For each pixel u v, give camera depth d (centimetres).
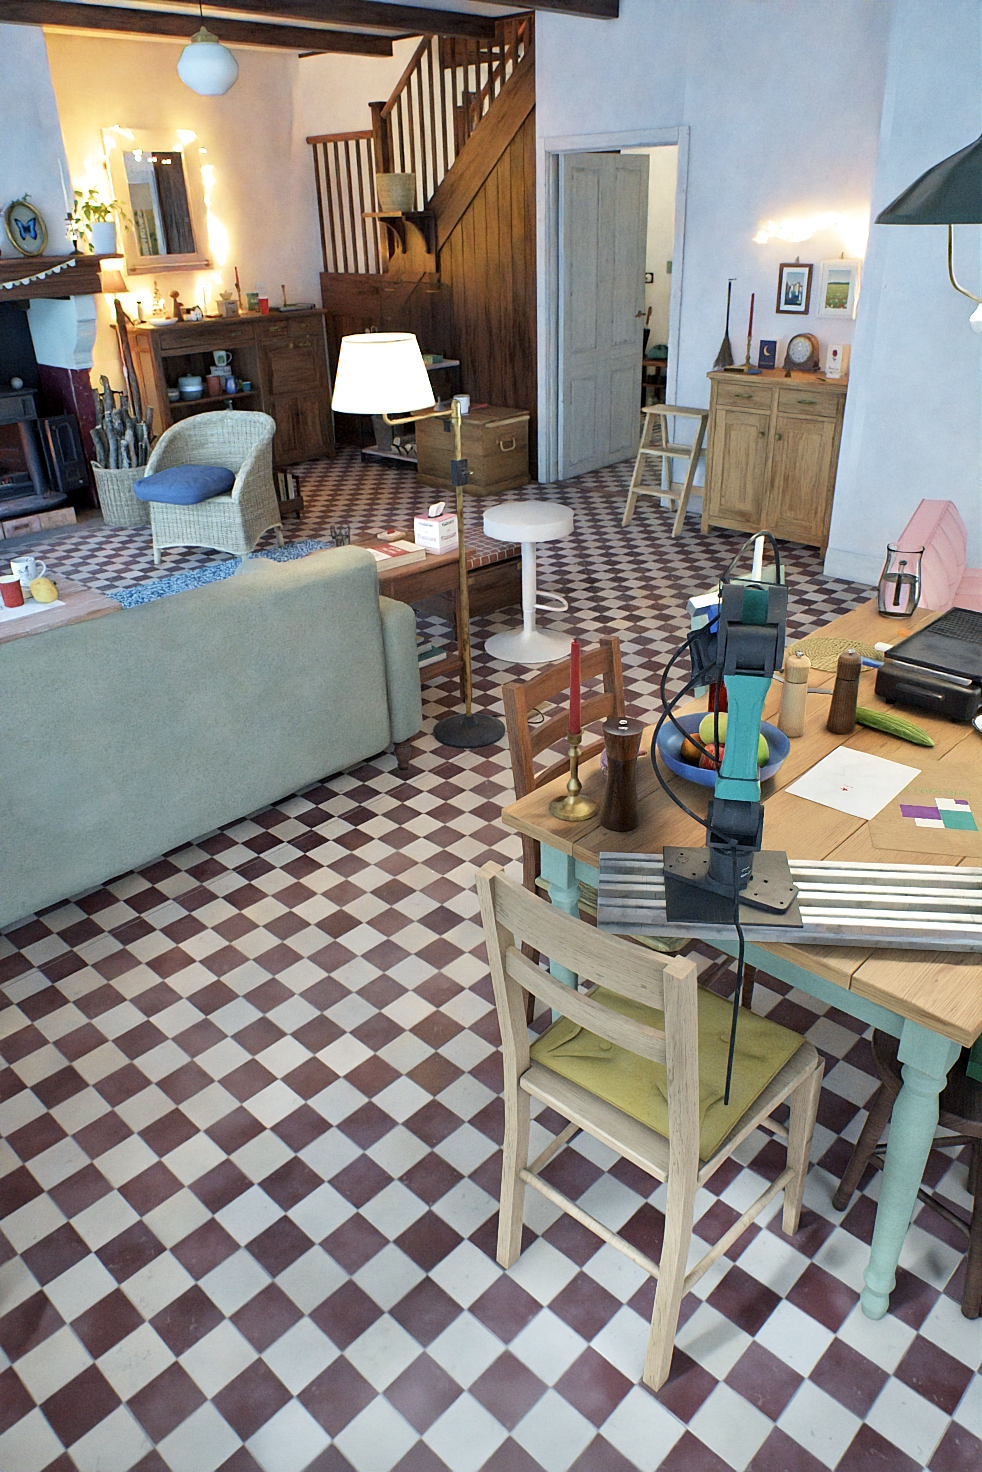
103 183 678.5
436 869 306.5
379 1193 206.3
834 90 507.5
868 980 146.3
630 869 166.2
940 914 152.7
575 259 672.9
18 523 636.8
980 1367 172.5
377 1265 192.2
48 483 666.5
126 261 700.8
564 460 723.6
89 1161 215.1
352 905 291.7
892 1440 162.8
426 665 397.1
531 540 418.2
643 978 135.0
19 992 262.8
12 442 658.0
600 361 723.0
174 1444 165.2
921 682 217.5
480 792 345.9
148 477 549.3
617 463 774.0
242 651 289.5
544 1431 165.4
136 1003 257.9
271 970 267.7
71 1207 205.3
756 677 145.2
